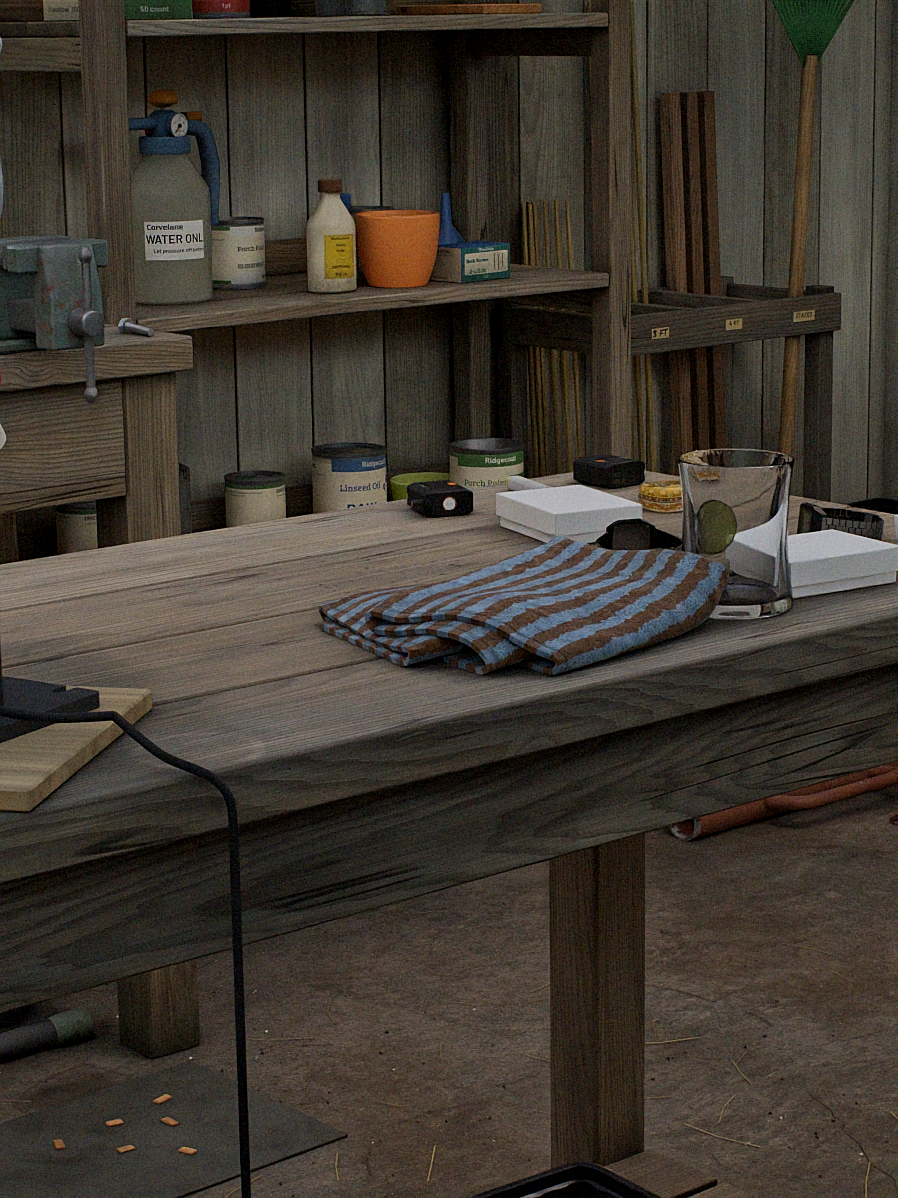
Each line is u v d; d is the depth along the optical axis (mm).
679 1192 2361
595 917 2372
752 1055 3239
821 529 2028
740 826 4141
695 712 1707
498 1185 2891
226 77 3839
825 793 4113
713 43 4448
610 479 2298
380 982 3502
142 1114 3080
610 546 1992
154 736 1536
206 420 3909
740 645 1734
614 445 3921
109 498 3129
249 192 3893
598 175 3850
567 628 1692
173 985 3252
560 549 1856
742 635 1762
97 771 1467
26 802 1390
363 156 4016
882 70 4725
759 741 1813
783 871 3926
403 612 1721
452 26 3603
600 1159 2423
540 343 4141
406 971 3540
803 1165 2926
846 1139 2994
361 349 4072
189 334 3865
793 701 1829
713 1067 3204
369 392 4096
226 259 3694
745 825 4149
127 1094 3138
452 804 1641
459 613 1689
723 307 4141
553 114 4246
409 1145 2994
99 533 3158
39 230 3677
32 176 3657
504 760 1607
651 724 1743
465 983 3494
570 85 4259
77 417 3038
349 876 1597
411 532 2124
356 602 1793
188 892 1522
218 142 3844
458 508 2189
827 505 2214
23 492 3008
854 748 1879
